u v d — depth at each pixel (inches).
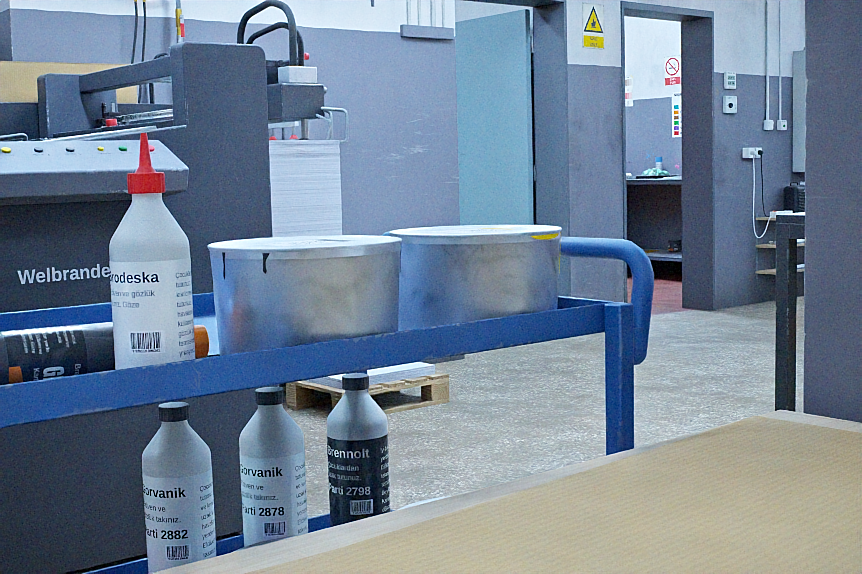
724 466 37.48
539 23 280.00
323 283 42.65
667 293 361.96
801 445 39.96
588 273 285.35
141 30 196.37
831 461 37.71
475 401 202.29
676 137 422.62
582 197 282.19
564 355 248.82
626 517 32.41
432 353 45.59
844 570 27.52
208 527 56.66
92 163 110.13
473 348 46.95
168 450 55.54
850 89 46.62
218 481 126.97
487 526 31.89
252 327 43.21
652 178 405.35
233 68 124.72
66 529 116.11
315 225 142.24
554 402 199.61
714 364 232.66
